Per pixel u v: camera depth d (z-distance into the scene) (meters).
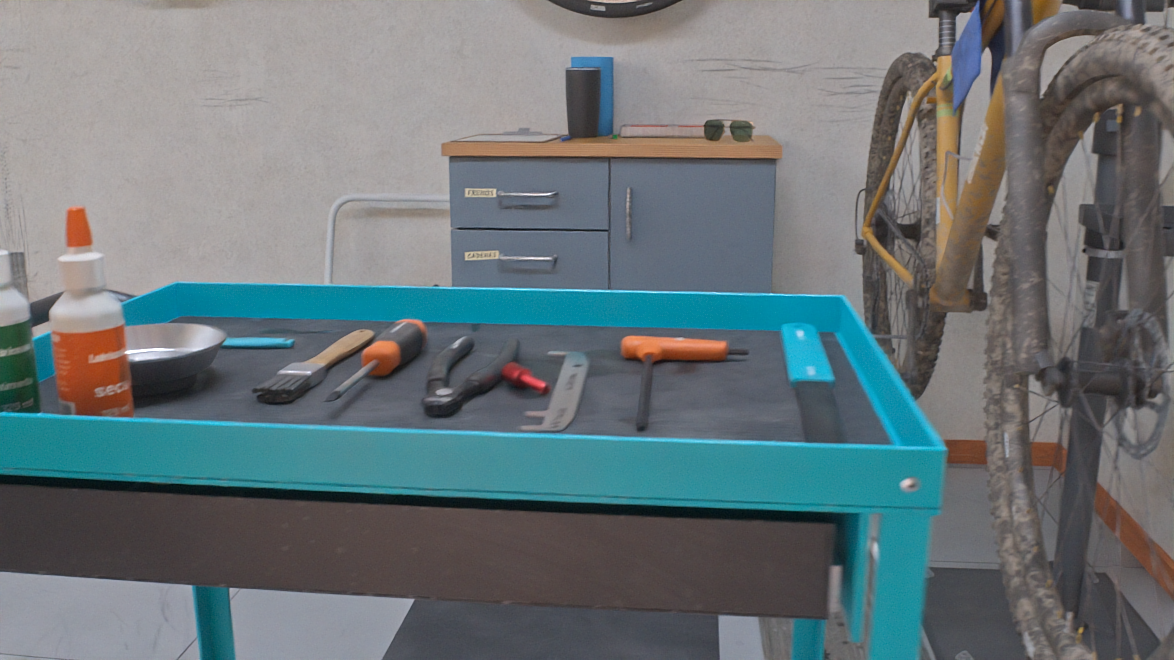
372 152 2.932
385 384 0.806
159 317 1.005
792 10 2.729
